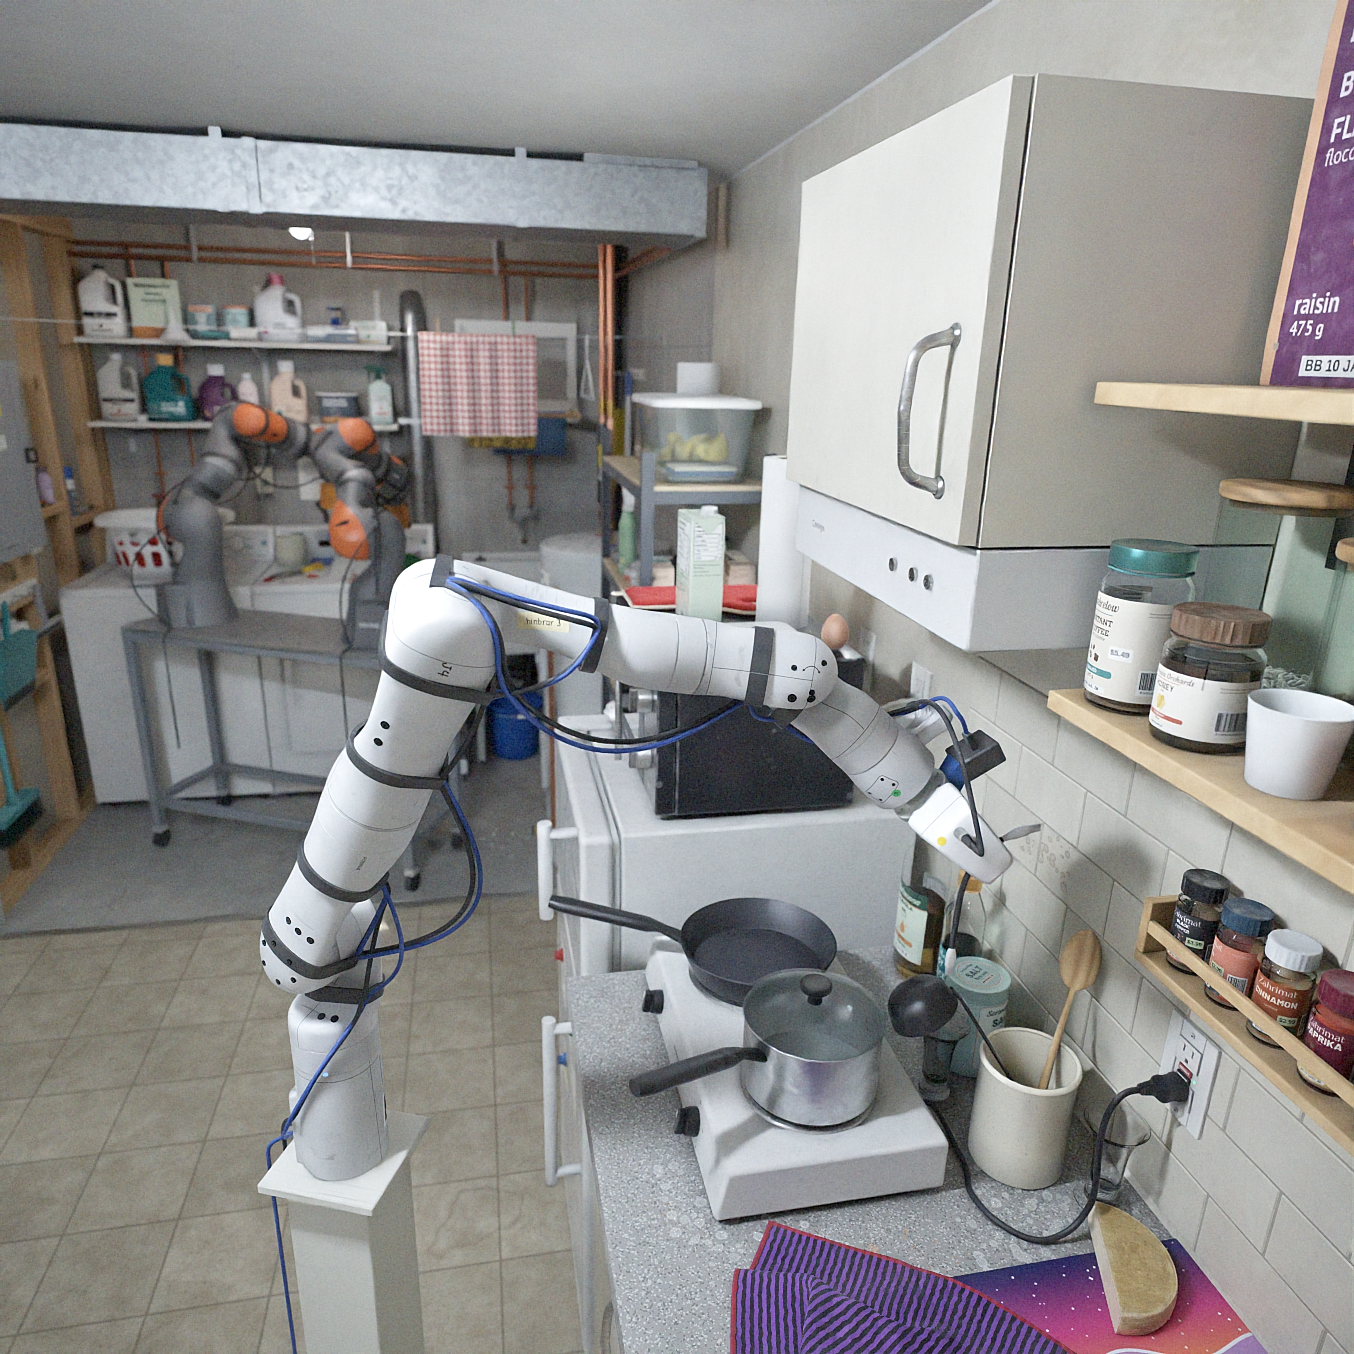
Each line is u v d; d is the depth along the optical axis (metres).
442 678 0.776
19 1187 2.200
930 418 0.884
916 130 0.888
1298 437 0.879
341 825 0.873
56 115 2.184
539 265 4.385
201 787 4.036
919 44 1.543
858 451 1.053
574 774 1.705
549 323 4.443
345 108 2.051
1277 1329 0.936
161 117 2.177
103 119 2.211
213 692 3.866
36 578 3.534
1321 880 0.866
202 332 4.016
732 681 0.862
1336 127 0.737
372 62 1.718
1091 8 1.142
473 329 4.387
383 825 0.872
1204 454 0.863
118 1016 2.768
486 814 4.040
